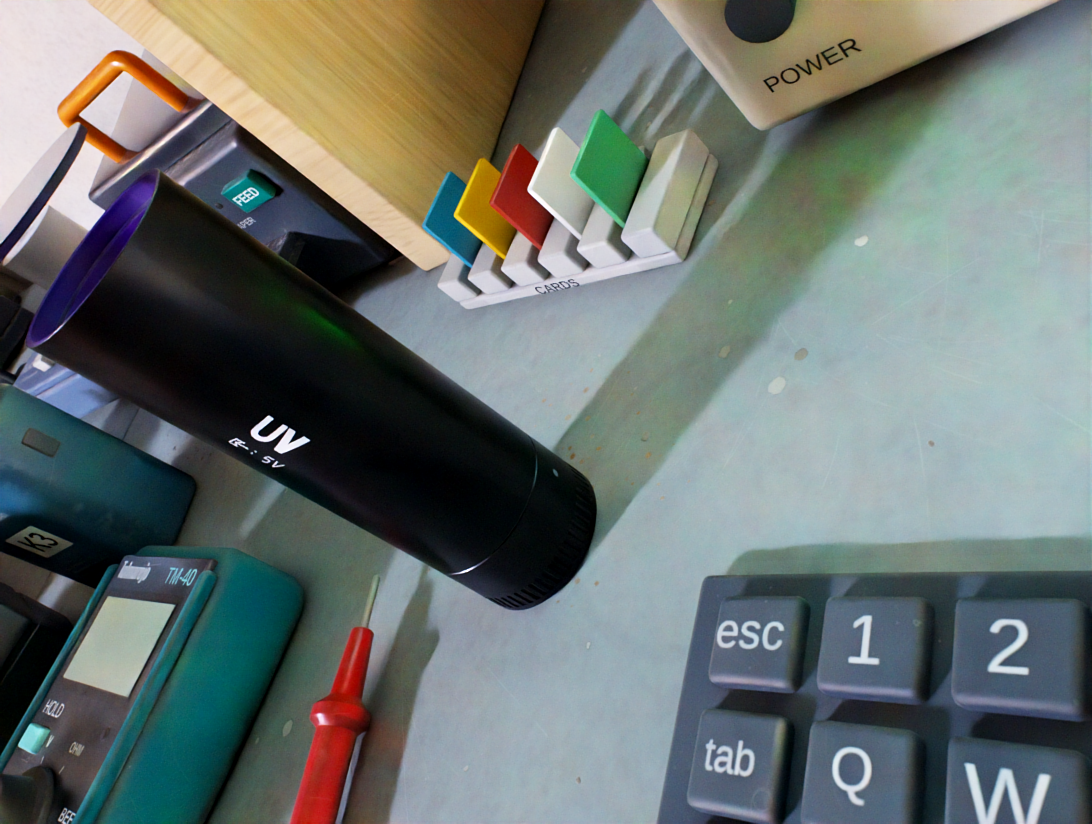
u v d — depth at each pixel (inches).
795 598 6.67
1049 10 8.39
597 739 7.65
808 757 6.04
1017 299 7.10
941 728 5.73
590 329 10.64
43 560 15.83
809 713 6.32
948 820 5.35
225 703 10.94
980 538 6.35
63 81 29.66
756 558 7.47
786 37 8.75
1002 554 6.21
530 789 7.88
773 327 8.65
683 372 9.18
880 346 7.71
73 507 14.69
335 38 13.03
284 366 6.92
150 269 6.33
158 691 10.51
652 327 9.88
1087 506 6.02
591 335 10.57
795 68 9.00
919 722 5.83
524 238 11.51
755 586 7.10
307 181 14.19
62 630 15.73
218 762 10.85
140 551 13.12
